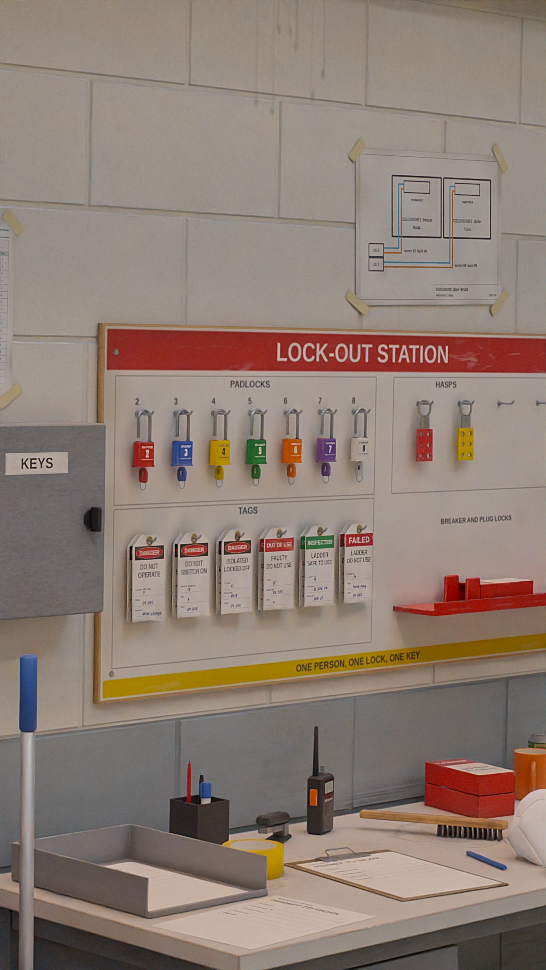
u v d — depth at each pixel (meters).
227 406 4.390
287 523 4.511
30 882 3.472
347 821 4.595
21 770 3.465
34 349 4.096
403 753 4.788
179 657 4.342
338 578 4.612
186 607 4.310
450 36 4.768
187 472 4.331
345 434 4.604
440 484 4.797
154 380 4.266
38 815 4.158
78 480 4.061
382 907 3.891
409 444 4.729
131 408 4.232
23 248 4.069
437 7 4.738
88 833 4.139
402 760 4.787
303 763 4.595
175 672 4.338
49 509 4.022
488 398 4.882
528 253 4.966
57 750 4.179
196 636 4.368
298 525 4.531
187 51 4.301
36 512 4.003
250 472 4.438
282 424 4.488
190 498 4.340
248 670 4.462
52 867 3.952
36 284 4.092
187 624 4.351
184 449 4.284
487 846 4.383
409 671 4.786
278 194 4.473
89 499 4.080
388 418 4.684
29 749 3.459
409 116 4.702
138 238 4.242
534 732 4.978
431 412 4.767
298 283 4.518
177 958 3.720
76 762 4.210
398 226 4.691
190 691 4.366
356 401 4.620
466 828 4.465
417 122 4.716
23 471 3.979
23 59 4.046
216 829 4.239
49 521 4.023
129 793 4.298
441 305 4.794
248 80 4.402
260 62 4.420
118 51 4.187
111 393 4.199
